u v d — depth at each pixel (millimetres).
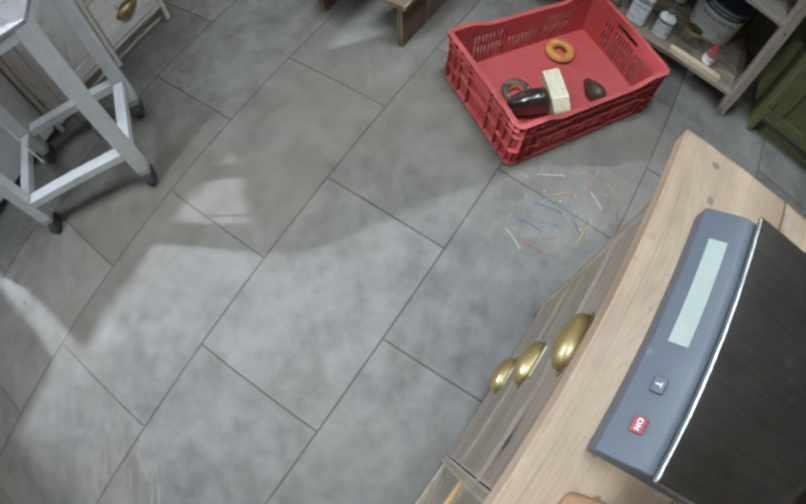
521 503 426
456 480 1117
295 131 1527
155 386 1280
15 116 1244
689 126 1545
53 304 1351
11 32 736
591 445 428
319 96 1569
